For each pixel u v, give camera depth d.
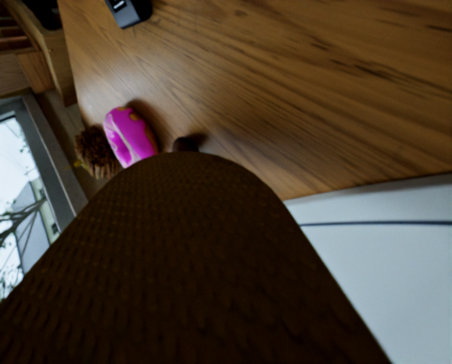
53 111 0.546
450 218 0.051
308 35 0.058
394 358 0.080
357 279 0.076
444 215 0.052
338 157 0.066
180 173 0.084
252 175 0.073
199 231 0.051
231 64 0.082
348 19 0.051
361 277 0.075
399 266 0.064
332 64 0.057
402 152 0.054
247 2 0.067
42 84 0.499
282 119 0.075
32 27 0.400
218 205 0.060
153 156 0.109
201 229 0.052
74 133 0.507
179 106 0.127
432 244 0.056
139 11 0.099
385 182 0.060
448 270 0.056
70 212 0.446
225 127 0.101
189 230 0.052
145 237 0.053
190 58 0.100
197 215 0.057
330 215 0.073
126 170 0.098
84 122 0.498
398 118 0.052
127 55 0.156
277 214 0.053
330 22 0.054
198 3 0.083
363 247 0.070
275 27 0.064
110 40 0.170
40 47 0.437
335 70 0.057
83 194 0.378
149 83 0.146
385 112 0.053
